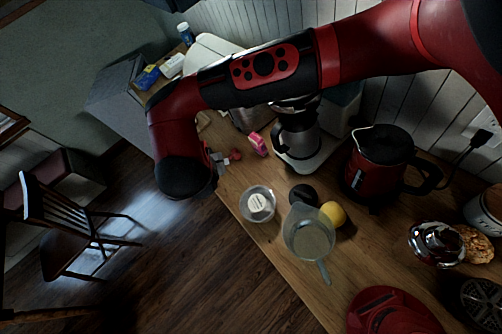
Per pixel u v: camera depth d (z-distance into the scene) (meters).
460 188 0.591
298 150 0.691
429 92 0.531
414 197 0.613
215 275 1.527
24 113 1.877
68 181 2.015
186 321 1.432
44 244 1.552
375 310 0.461
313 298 0.562
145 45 2.177
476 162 0.565
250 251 1.541
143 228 1.911
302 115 0.534
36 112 1.925
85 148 2.363
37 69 1.775
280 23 0.768
